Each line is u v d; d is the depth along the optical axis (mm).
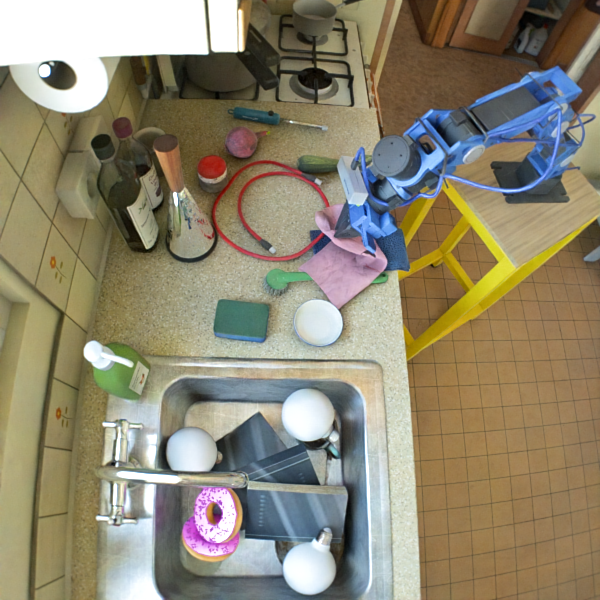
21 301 538
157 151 573
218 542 642
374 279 825
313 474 746
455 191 992
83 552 583
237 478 511
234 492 682
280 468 734
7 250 462
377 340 791
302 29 1135
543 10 2440
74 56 238
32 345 548
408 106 2352
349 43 1220
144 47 240
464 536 1460
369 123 1019
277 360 752
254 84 1094
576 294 1961
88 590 559
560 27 2445
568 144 768
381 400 742
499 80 2599
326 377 750
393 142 580
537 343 1825
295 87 1100
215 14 224
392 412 739
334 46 1204
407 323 1795
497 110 608
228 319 743
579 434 1667
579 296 1958
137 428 633
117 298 768
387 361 777
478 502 1518
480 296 1080
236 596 631
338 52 1193
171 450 689
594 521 1510
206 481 494
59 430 601
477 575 1399
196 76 983
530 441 1637
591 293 1976
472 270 1940
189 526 683
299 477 741
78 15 211
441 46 2653
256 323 746
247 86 1027
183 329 759
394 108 2329
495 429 1645
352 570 706
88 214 636
